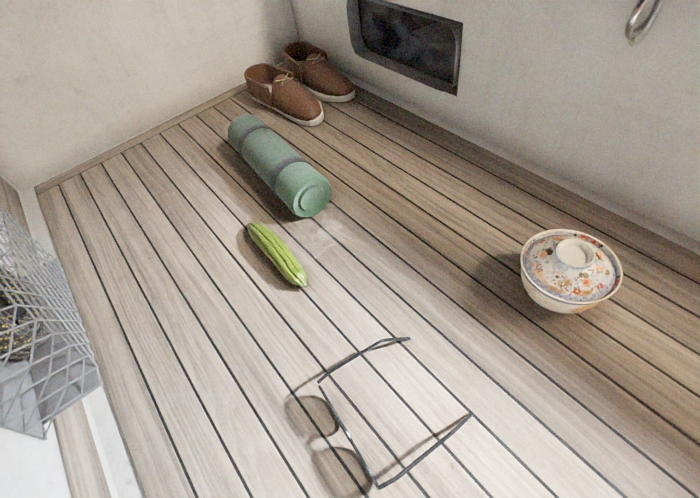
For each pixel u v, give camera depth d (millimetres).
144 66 926
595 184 654
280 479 450
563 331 513
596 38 528
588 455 423
